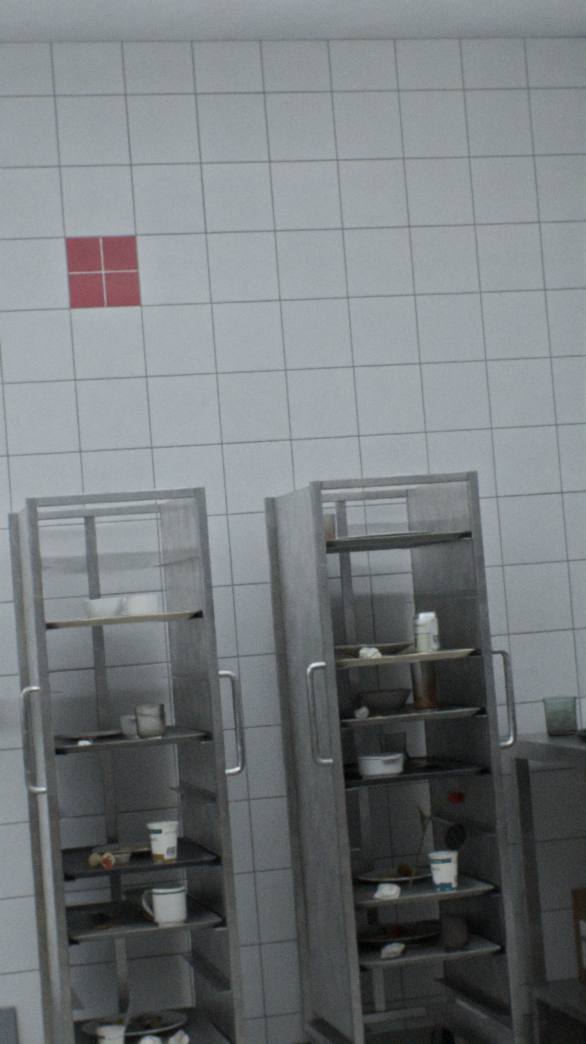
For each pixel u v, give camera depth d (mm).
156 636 5352
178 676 5114
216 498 5414
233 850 5362
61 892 4569
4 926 5212
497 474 5601
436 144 5624
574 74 5732
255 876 5371
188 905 5028
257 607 5420
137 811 5313
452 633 5106
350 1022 4859
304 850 5245
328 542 4830
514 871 5536
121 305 5389
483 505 5586
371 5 5289
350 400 5518
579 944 5385
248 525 5429
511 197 5664
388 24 5474
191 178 5456
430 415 5568
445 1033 5316
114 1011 5262
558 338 5669
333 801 4884
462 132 5644
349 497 5390
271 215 5501
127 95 5431
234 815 5369
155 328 5406
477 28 5578
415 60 5626
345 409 5513
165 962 5301
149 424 5388
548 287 5672
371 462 5520
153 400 5392
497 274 5640
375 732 5472
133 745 4665
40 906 5103
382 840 5457
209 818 4804
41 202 5358
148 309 5405
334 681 4778
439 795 5317
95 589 5201
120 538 5347
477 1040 4907
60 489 5319
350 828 5439
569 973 5553
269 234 5496
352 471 5506
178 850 4984
